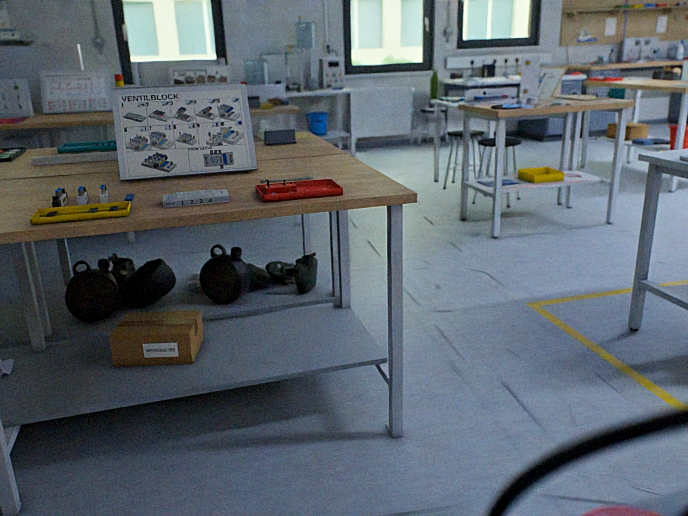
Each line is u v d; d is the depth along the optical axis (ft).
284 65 24.450
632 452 6.568
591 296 10.484
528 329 9.376
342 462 6.543
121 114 6.933
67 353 7.567
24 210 5.759
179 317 7.501
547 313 9.894
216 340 7.756
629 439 1.176
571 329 9.330
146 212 5.550
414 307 10.283
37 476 6.522
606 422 7.081
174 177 7.031
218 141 7.121
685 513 1.497
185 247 13.820
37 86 14.987
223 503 6.024
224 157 7.103
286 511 5.890
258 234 14.595
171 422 7.353
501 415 7.265
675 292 8.489
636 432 1.164
